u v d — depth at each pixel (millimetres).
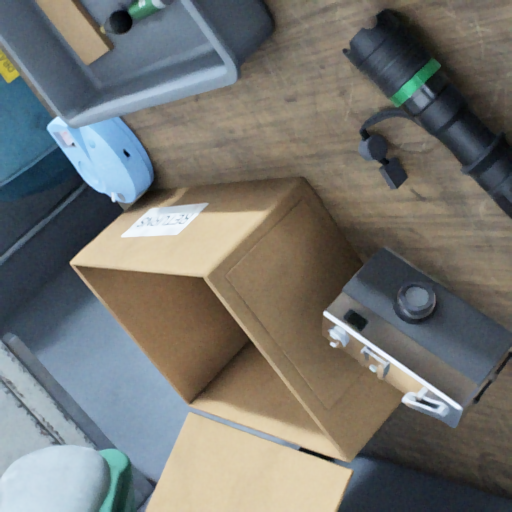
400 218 630
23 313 2370
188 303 939
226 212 716
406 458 948
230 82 555
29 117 1851
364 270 660
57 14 749
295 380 682
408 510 933
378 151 570
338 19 522
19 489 87
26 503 85
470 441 807
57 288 2363
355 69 546
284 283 673
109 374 1697
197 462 893
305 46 564
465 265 614
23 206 2447
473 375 612
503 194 478
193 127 750
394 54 467
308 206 681
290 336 677
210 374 955
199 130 747
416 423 863
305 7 535
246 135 698
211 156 765
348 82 560
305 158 662
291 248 675
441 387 608
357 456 1060
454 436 823
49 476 88
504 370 675
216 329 957
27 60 775
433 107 472
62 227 2507
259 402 866
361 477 1024
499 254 576
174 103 743
